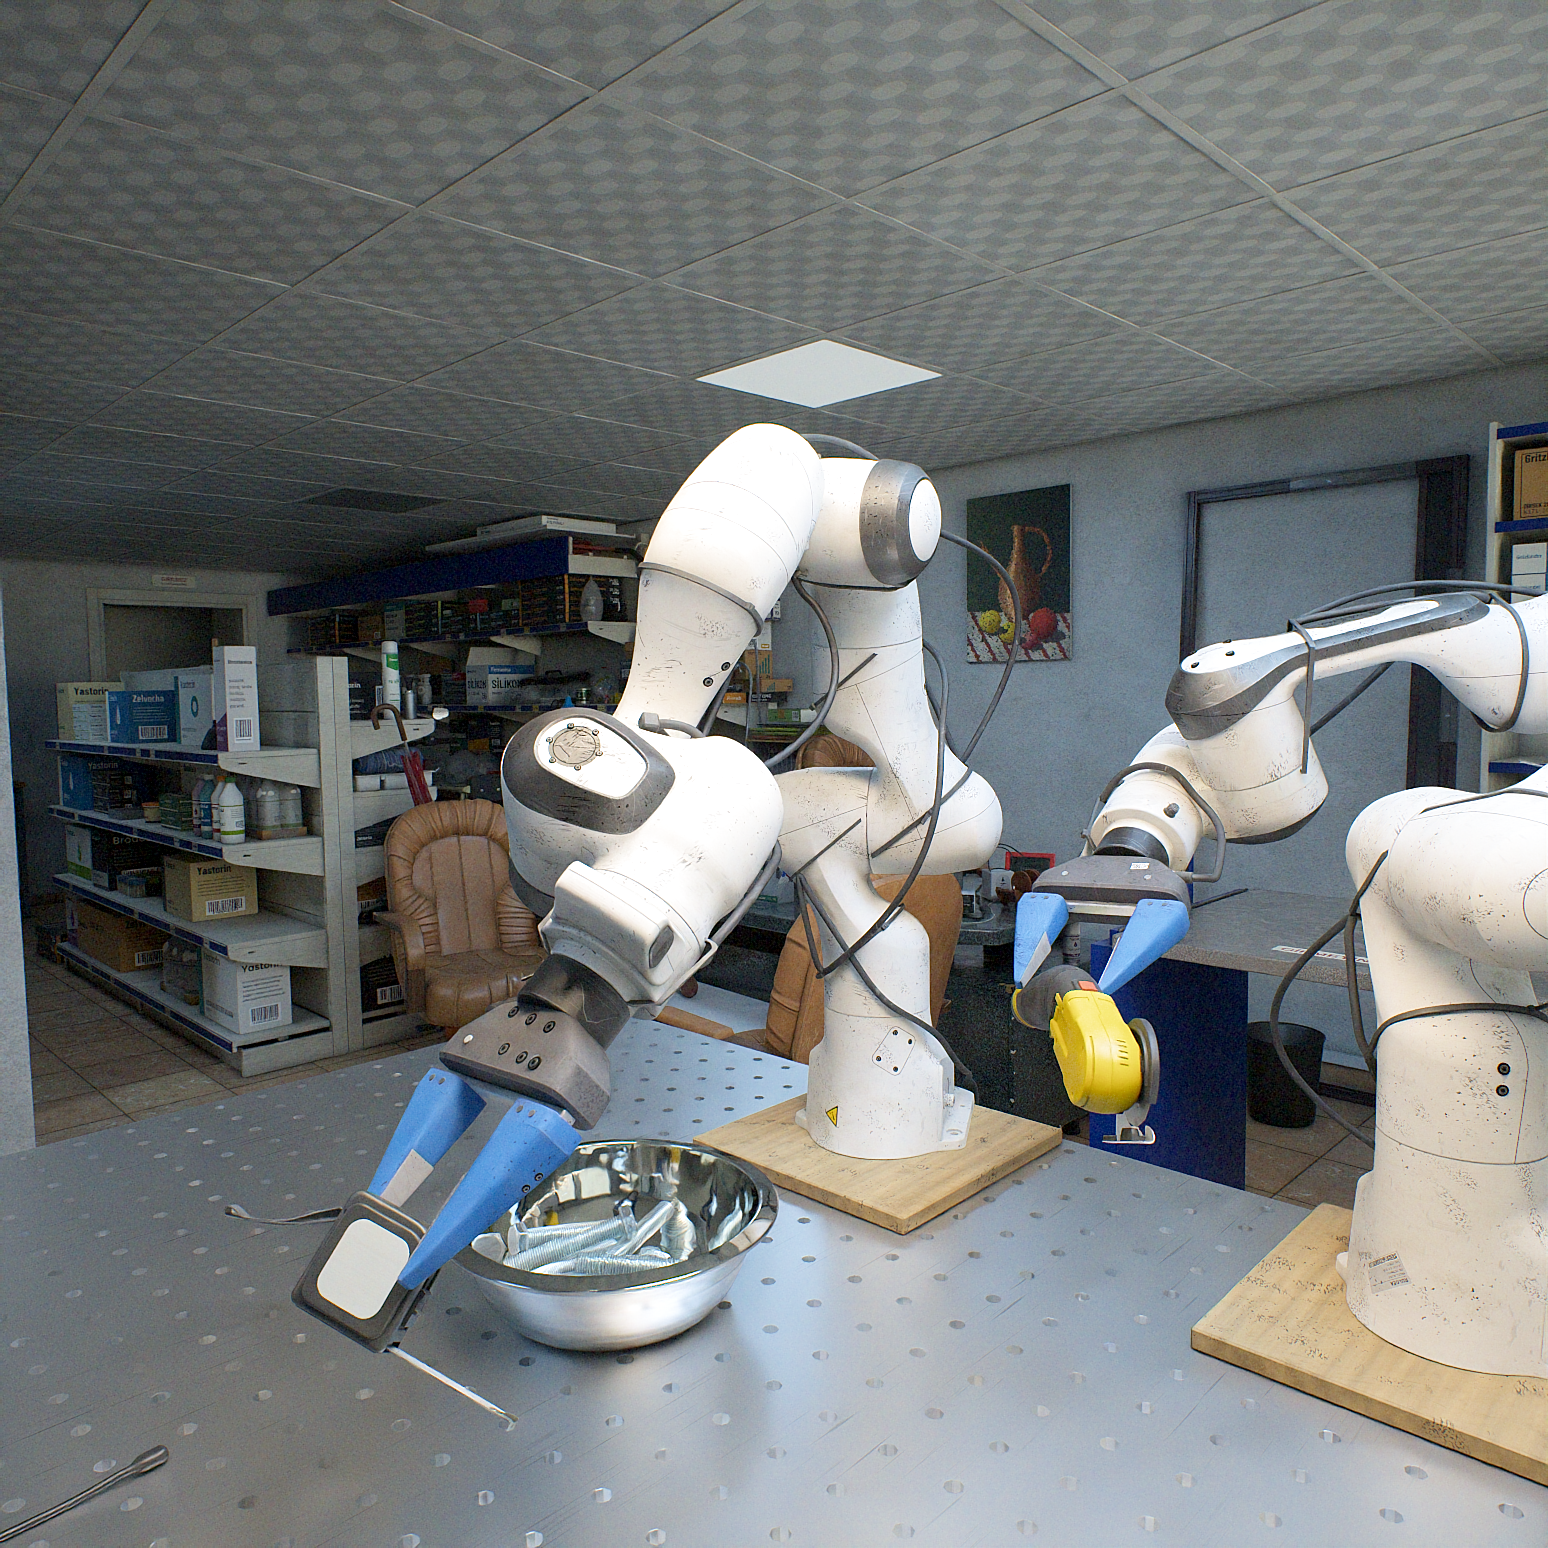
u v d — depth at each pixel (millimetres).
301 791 4529
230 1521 674
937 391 3735
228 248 2445
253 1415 774
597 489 5447
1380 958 848
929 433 4340
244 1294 943
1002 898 3475
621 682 6160
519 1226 952
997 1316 885
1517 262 2634
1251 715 964
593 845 713
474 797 4793
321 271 2581
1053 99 1877
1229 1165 2631
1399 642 941
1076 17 1646
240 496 5466
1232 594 4152
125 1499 693
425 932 4143
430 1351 849
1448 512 3618
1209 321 3048
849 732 1110
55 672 7862
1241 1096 2663
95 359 3222
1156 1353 832
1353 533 3848
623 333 3081
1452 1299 784
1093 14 1639
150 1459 717
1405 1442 728
